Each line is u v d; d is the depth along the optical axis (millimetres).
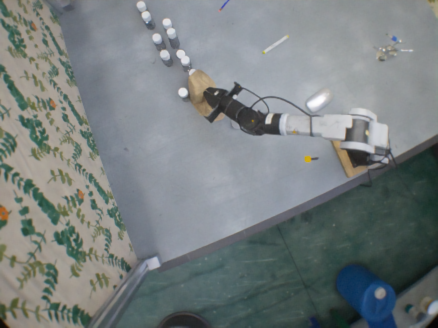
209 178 874
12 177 448
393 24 964
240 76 928
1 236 366
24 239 414
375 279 1394
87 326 447
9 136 481
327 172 878
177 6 969
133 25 957
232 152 887
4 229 379
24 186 471
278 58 939
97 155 869
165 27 884
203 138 894
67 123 748
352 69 934
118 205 860
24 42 658
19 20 663
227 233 848
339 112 909
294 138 895
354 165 866
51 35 849
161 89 920
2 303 298
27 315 334
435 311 1408
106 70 931
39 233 458
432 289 1439
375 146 568
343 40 951
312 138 895
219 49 943
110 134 896
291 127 609
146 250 838
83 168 739
